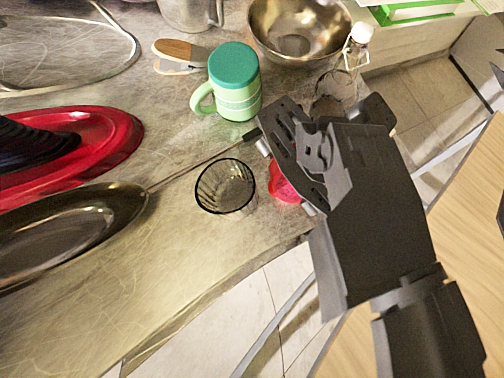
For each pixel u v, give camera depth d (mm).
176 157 298
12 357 210
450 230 476
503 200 566
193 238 261
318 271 110
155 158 287
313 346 768
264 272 820
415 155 1519
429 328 97
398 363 88
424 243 130
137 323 226
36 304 221
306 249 939
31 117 260
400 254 118
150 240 250
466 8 893
